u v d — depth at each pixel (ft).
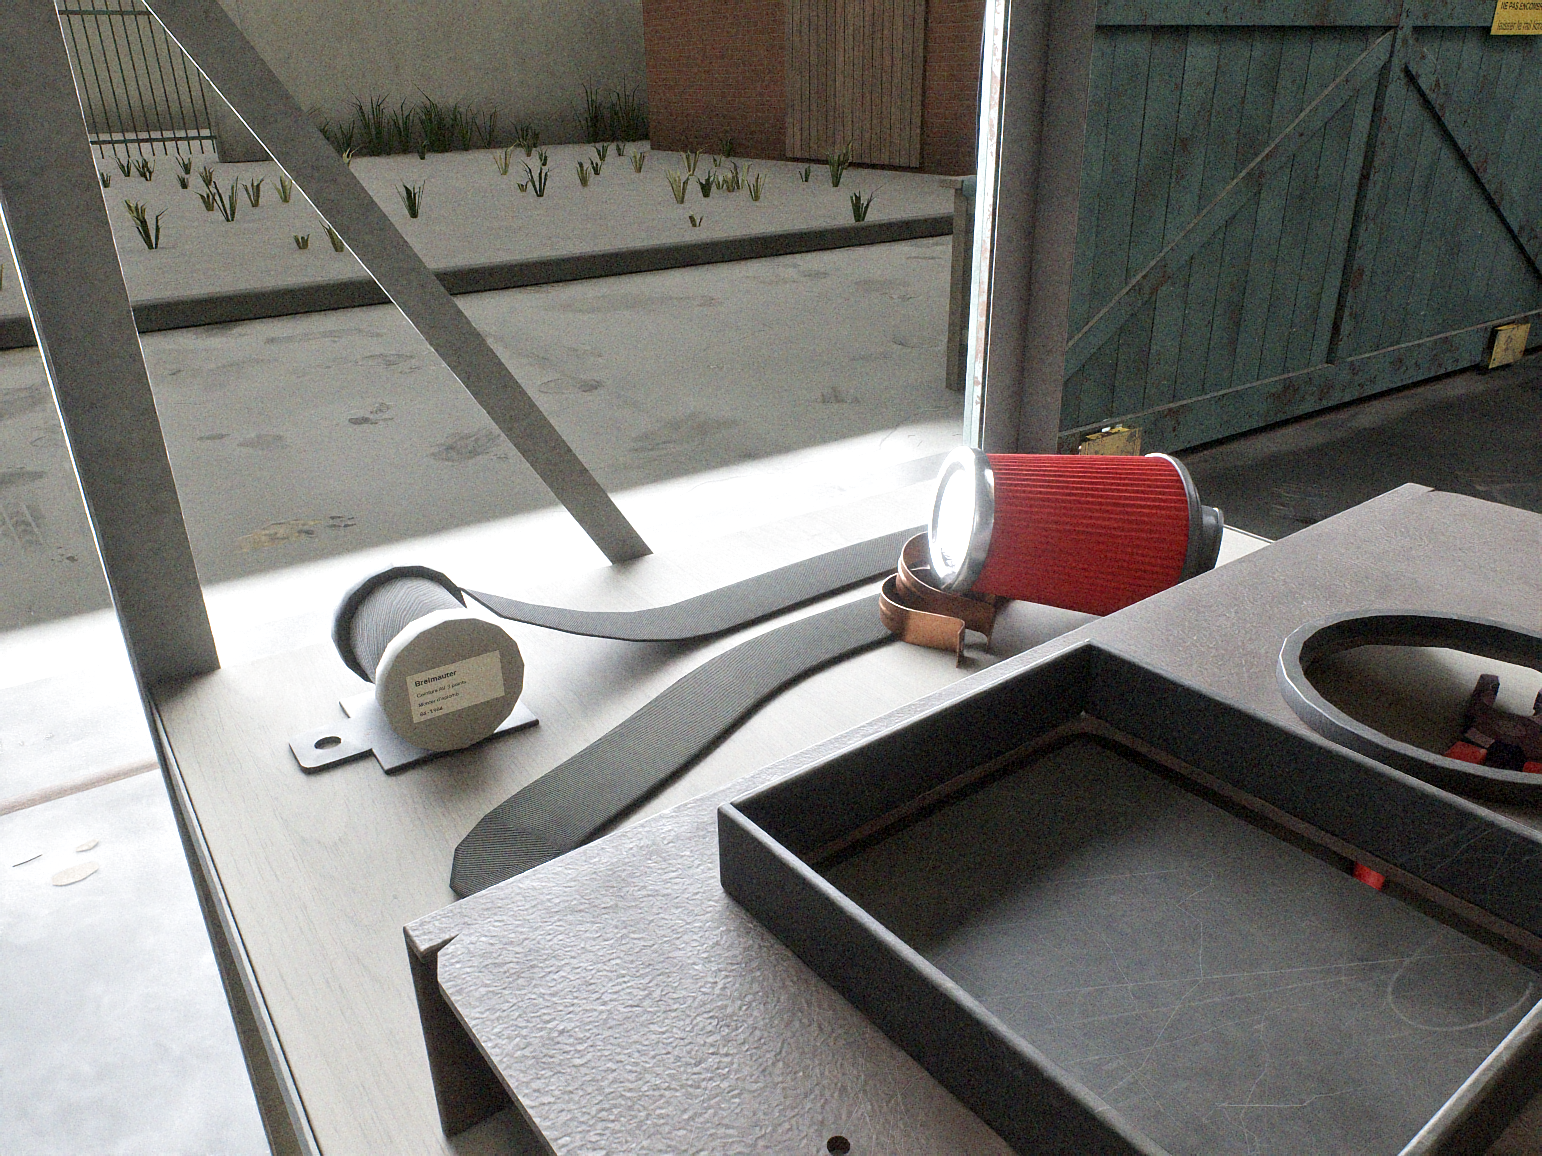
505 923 0.935
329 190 1.729
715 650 1.888
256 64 1.620
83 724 5.656
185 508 8.481
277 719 1.711
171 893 4.467
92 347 1.617
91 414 1.644
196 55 1.576
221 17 1.578
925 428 9.993
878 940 0.792
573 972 0.883
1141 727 1.162
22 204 1.516
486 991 0.866
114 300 1.613
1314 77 8.455
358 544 7.764
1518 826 0.890
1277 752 1.041
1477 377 11.217
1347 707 1.685
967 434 7.699
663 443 9.735
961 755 1.105
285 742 1.651
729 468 9.093
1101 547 1.769
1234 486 8.490
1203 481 8.603
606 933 0.922
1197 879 1.014
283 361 12.822
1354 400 10.550
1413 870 0.965
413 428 10.291
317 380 11.988
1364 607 1.441
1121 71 7.331
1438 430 9.660
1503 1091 0.689
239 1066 3.678
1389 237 9.749
